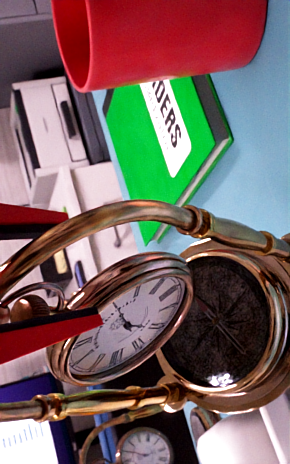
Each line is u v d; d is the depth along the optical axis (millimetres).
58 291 148
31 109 2235
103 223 138
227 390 215
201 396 232
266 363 209
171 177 474
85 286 161
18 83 2251
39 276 2470
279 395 216
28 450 2103
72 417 2355
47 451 2113
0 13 2047
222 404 227
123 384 1210
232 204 415
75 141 2236
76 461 2125
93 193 1932
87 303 157
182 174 451
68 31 366
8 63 2284
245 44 333
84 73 359
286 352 215
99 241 1894
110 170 1966
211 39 322
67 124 2219
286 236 223
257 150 367
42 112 2242
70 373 171
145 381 1227
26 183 2477
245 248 188
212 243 239
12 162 2572
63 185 1930
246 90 364
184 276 173
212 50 328
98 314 142
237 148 391
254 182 379
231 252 223
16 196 2536
